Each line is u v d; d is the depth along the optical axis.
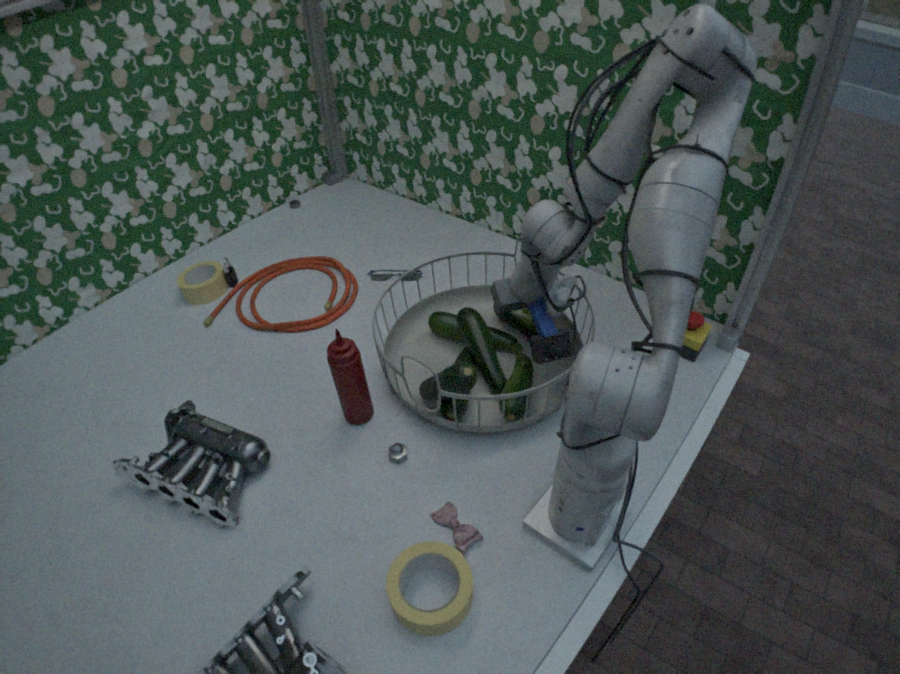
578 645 0.632
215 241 1.408
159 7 1.022
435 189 1.425
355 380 0.837
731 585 1.332
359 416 0.895
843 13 0.602
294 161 1.512
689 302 0.523
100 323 1.164
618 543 0.705
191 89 1.175
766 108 0.776
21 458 0.871
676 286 0.513
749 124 0.810
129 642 0.635
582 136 1.040
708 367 0.977
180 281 1.185
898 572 1.290
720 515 1.493
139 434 0.912
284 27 1.286
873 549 1.354
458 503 0.793
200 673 0.566
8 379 1.033
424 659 0.626
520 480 0.818
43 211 1.023
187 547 0.746
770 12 0.688
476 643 0.638
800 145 0.747
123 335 1.126
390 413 0.931
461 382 0.771
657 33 0.823
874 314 2.129
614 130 0.632
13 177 0.942
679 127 0.896
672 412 0.902
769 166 0.826
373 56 1.285
